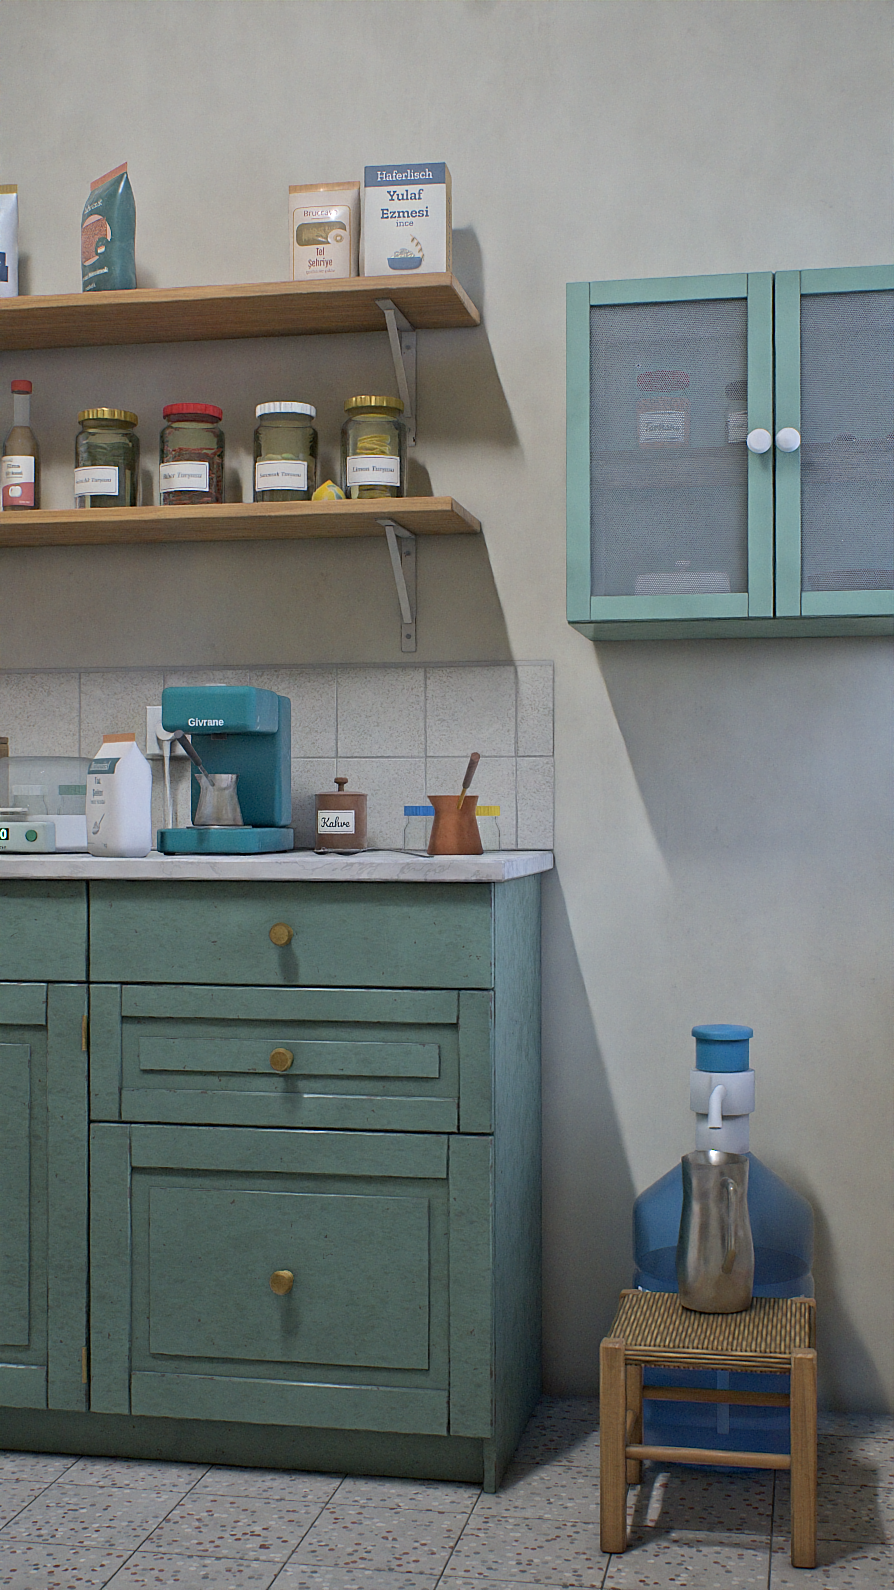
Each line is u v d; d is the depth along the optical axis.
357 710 3.016
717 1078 2.670
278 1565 2.287
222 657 3.065
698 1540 2.363
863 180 2.868
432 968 2.523
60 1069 2.626
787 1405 2.521
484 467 2.981
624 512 2.928
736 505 2.894
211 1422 2.637
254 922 2.572
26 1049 2.638
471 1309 2.510
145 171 3.095
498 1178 2.548
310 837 3.030
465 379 2.988
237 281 3.063
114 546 3.103
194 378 3.077
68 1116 2.623
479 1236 2.508
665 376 2.632
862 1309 2.861
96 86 3.112
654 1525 2.412
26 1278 2.637
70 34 3.122
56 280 3.125
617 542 2.648
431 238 2.851
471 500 2.985
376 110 3.019
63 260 3.122
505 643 2.973
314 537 3.023
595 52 2.949
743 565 2.610
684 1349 2.308
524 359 2.969
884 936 2.857
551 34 2.963
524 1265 2.777
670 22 2.927
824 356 2.590
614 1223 2.935
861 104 2.869
